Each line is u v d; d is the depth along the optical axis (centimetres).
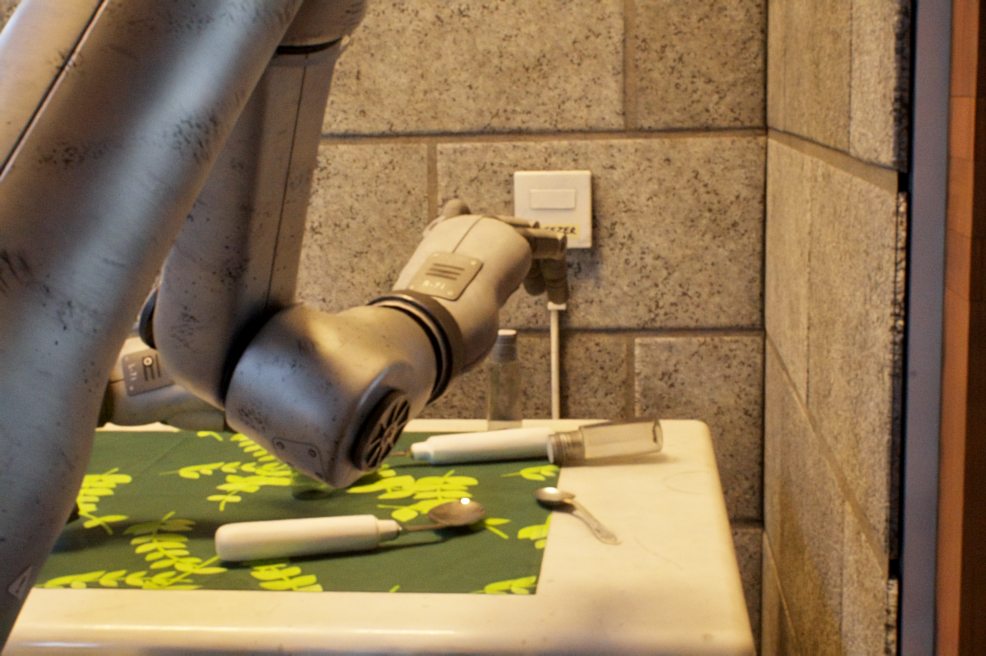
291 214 70.5
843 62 102.7
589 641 90.5
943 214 82.4
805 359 126.7
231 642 92.5
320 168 169.5
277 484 125.8
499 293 84.7
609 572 101.6
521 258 86.6
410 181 168.7
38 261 44.5
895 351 84.0
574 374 170.4
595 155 166.2
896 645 88.6
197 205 67.3
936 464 84.7
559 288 95.7
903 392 85.9
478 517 112.5
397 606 95.8
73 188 45.5
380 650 91.5
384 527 106.9
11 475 42.7
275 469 130.8
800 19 129.2
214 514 117.2
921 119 81.7
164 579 101.7
